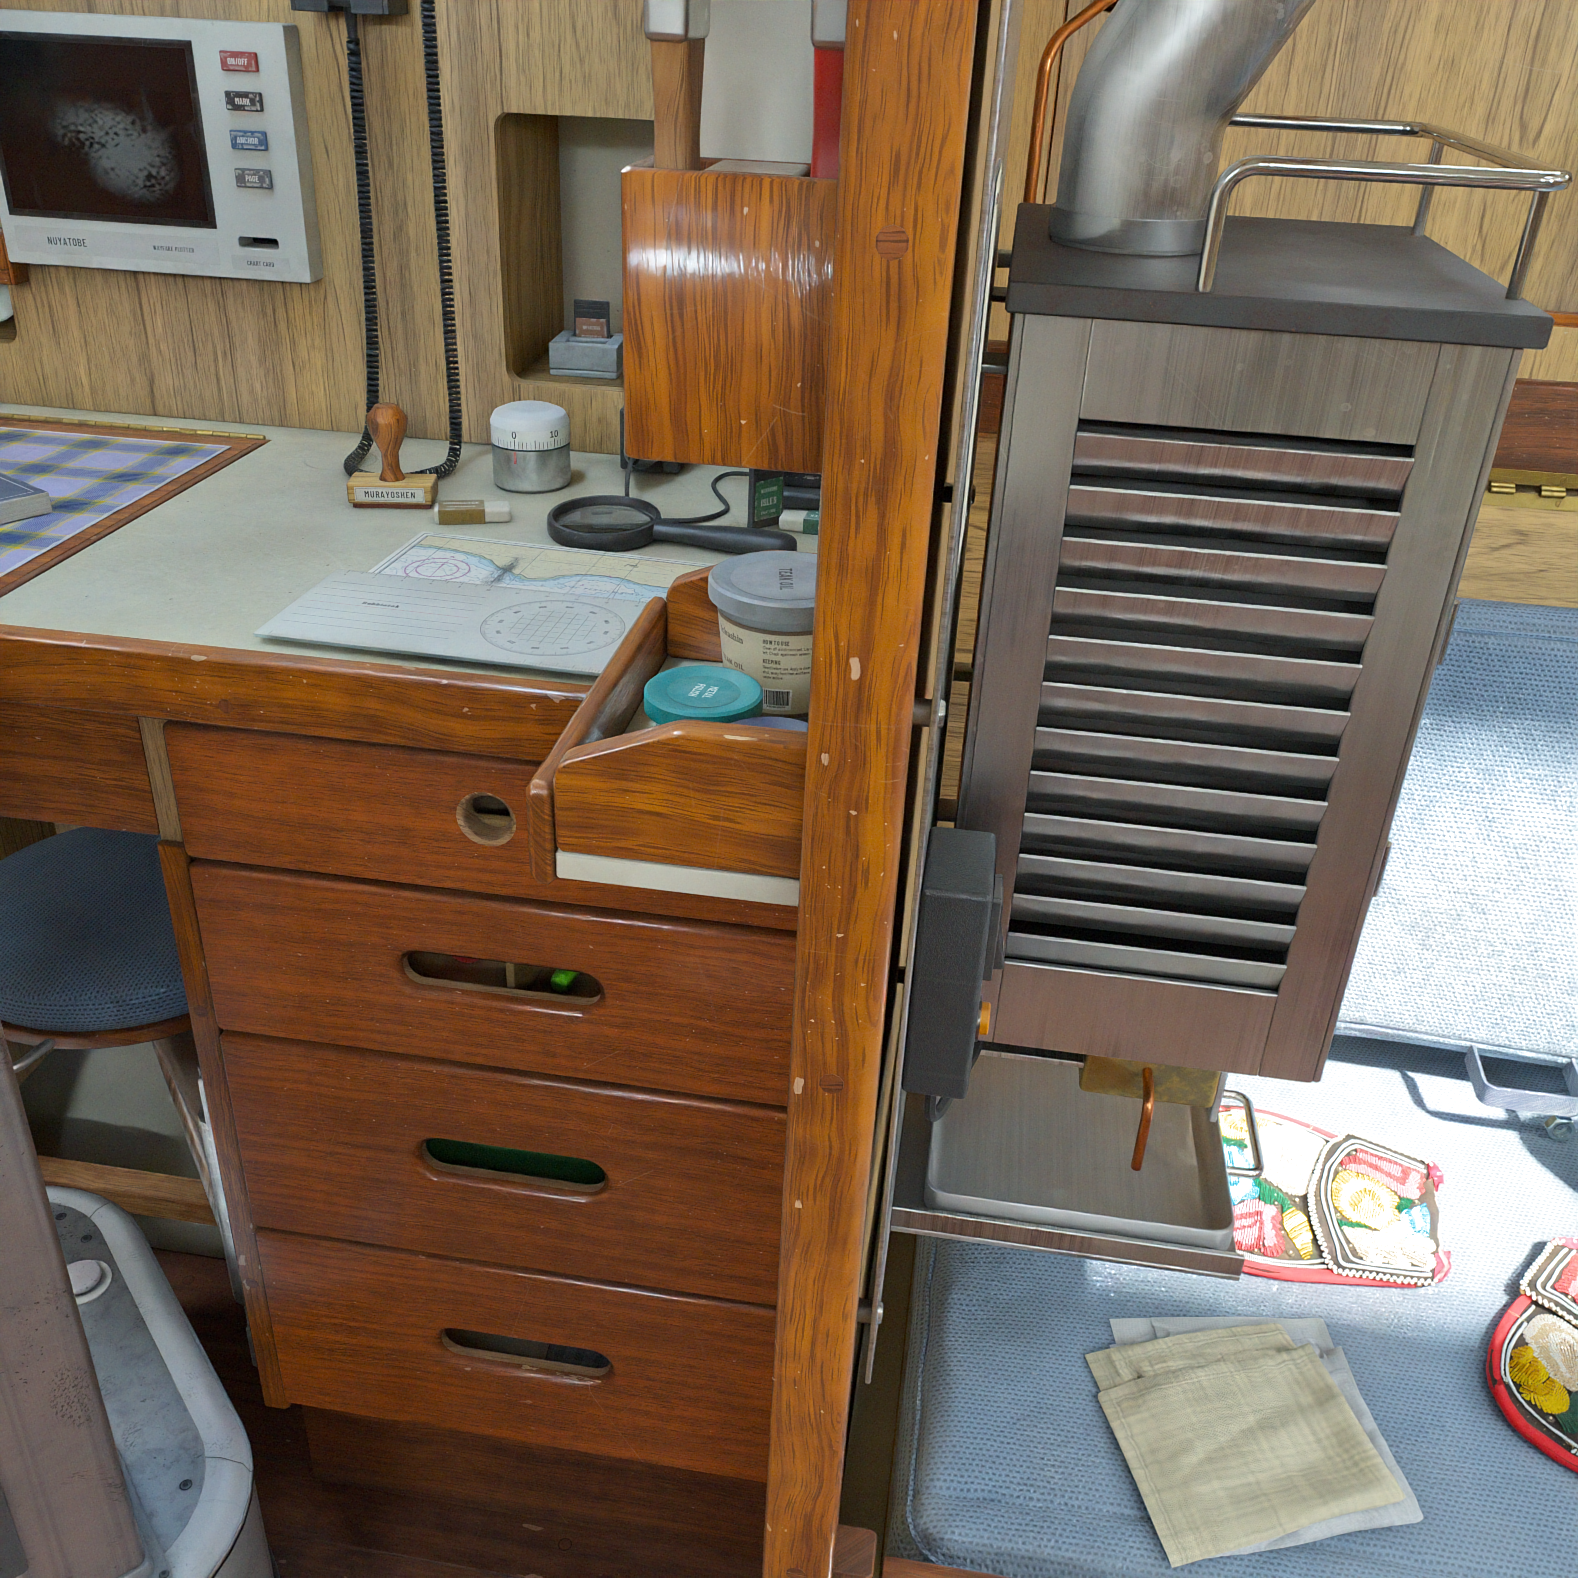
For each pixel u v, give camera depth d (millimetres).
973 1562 804
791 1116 596
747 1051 920
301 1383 1146
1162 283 570
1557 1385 890
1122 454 593
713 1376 1067
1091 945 701
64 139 1187
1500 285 597
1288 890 671
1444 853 1039
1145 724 651
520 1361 1109
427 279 1222
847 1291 636
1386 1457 837
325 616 914
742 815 566
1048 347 577
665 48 459
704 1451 1108
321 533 1067
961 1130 892
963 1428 864
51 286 1277
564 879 880
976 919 616
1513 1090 1055
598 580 994
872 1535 774
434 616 920
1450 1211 1030
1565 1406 877
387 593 951
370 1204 1039
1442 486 579
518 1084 963
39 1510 889
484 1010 938
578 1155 985
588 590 977
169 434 1273
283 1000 961
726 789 562
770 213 469
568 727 622
